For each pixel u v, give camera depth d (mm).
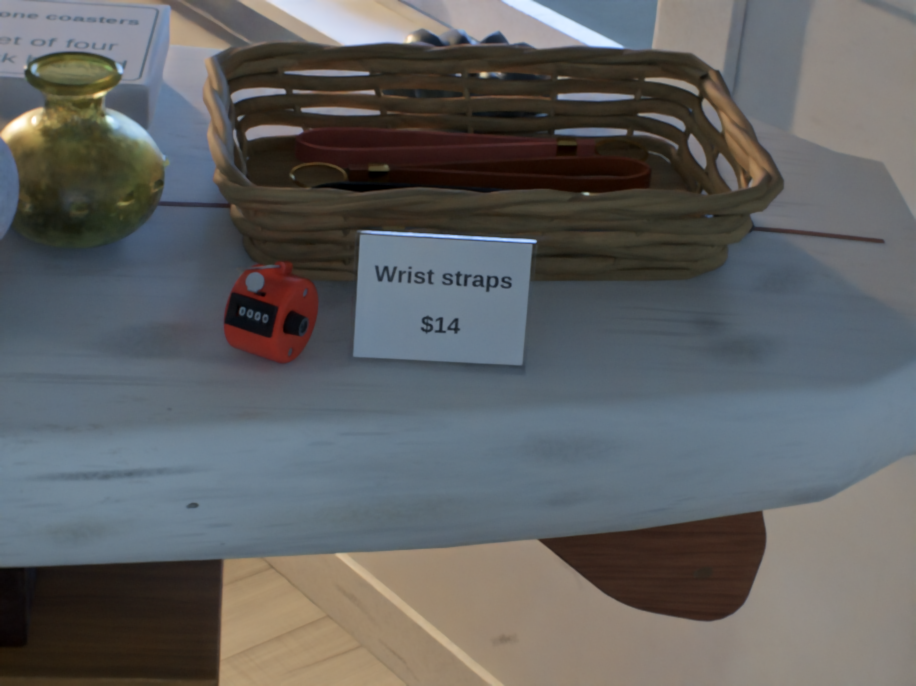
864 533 2007
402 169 1134
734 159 1124
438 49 1183
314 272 1060
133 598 1104
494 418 970
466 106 1191
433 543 1024
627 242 1066
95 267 1058
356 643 2788
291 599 2859
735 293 1088
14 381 962
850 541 2025
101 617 1088
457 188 1120
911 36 1796
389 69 1179
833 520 2036
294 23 2417
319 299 1047
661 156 1206
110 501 945
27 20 1205
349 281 1065
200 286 1050
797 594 2106
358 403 966
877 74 1837
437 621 2648
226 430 943
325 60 1174
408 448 962
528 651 2507
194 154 1178
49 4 1228
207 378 976
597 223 1058
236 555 1007
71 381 965
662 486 1015
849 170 1243
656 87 1202
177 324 1016
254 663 2737
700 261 1088
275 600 2854
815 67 1891
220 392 966
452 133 1178
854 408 1017
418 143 1180
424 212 1027
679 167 1187
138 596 1106
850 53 1854
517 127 1195
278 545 998
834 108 1887
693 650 2261
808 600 2096
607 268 1081
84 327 1007
